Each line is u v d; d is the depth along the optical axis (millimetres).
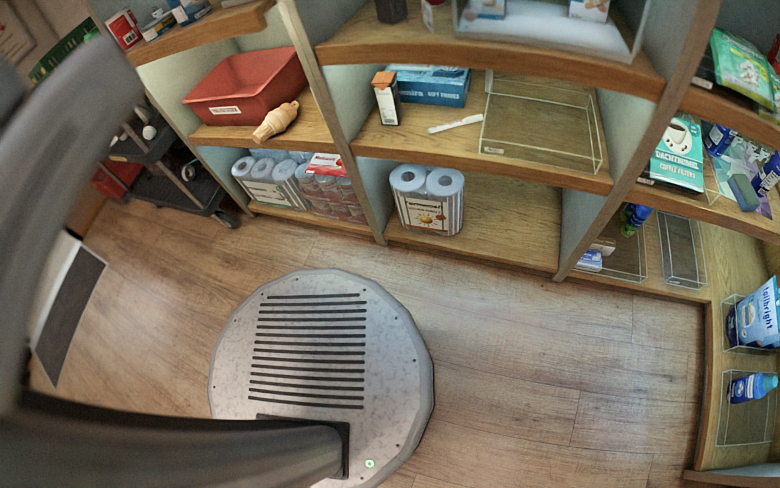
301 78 887
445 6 543
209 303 1180
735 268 735
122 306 1260
